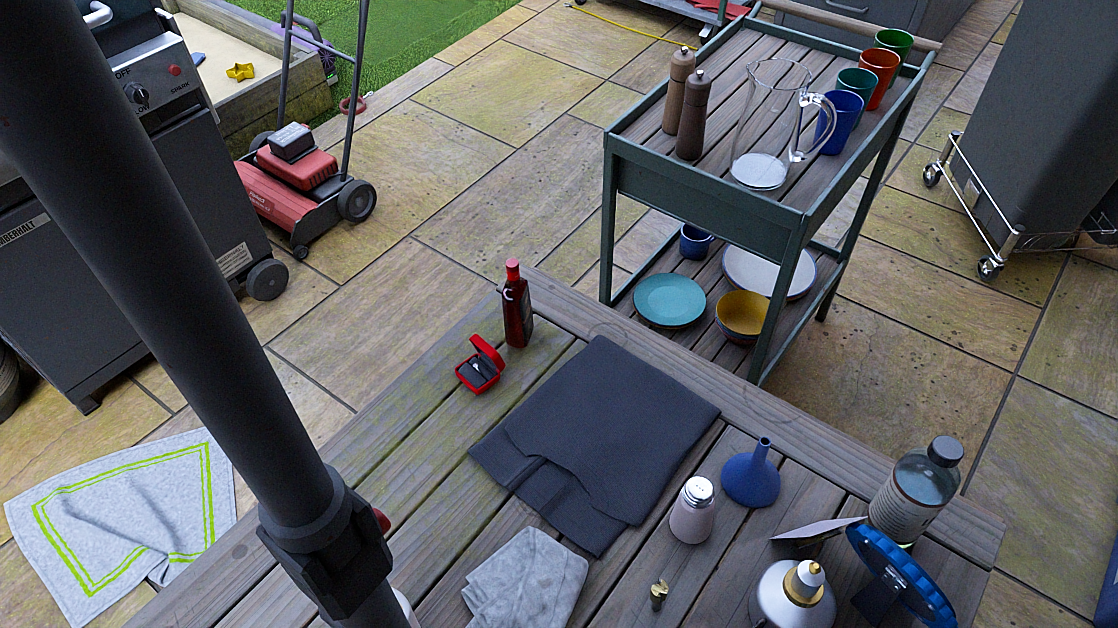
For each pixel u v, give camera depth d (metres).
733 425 1.109
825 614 0.851
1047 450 1.898
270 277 2.240
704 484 0.920
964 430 1.940
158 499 1.848
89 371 1.926
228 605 0.943
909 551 0.985
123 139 0.205
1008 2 3.449
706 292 1.960
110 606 1.681
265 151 2.480
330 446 1.093
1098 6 1.779
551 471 1.054
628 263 2.376
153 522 1.779
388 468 1.067
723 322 1.820
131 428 1.996
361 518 0.395
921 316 2.202
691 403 1.109
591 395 1.132
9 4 0.170
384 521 0.449
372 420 1.122
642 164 1.454
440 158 2.766
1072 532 1.754
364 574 0.425
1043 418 1.961
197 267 0.243
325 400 2.042
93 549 1.766
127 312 0.244
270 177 2.515
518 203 2.585
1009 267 2.328
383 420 1.121
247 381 0.284
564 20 3.450
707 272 2.009
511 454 1.071
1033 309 2.211
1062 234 2.168
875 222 2.480
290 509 0.352
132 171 0.211
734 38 1.744
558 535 0.994
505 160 2.758
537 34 3.369
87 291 1.821
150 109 1.713
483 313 1.262
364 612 0.459
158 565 1.730
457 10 3.564
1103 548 1.728
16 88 0.181
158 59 1.677
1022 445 1.908
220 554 0.987
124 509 1.833
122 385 2.092
